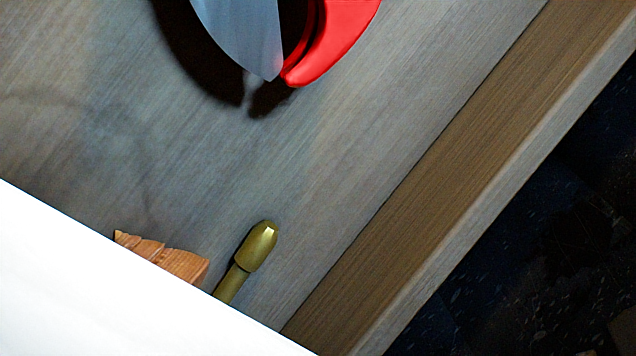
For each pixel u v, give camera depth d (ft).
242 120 1.004
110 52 0.933
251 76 0.989
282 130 1.024
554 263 1.152
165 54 0.951
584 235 1.137
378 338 1.016
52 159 0.954
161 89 0.963
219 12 0.880
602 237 1.109
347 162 1.064
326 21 0.890
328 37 0.897
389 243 1.061
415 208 1.059
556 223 1.195
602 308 1.040
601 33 0.983
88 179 0.974
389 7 1.010
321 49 0.901
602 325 1.024
